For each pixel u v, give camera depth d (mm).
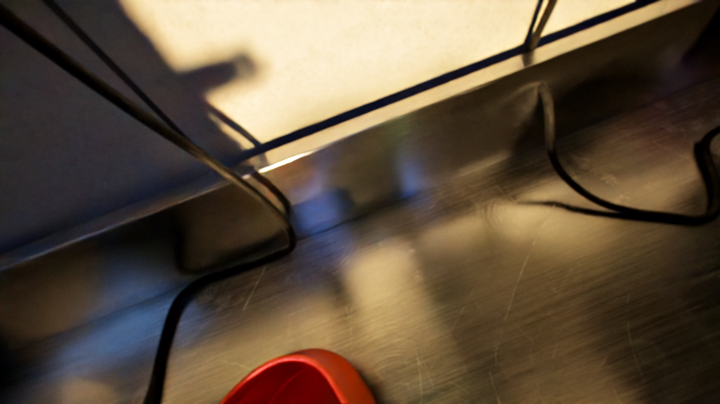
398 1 163
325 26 161
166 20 137
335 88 192
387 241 246
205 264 249
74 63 111
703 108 258
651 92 262
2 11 95
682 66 246
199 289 258
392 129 197
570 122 258
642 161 239
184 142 144
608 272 194
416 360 188
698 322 168
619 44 203
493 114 217
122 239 196
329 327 213
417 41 185
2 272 185
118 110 161
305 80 181
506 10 188
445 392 174
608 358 167
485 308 197
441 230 241
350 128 193
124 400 213
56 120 155
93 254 198
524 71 194
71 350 248
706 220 197
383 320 207
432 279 218
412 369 185
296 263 252
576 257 205
